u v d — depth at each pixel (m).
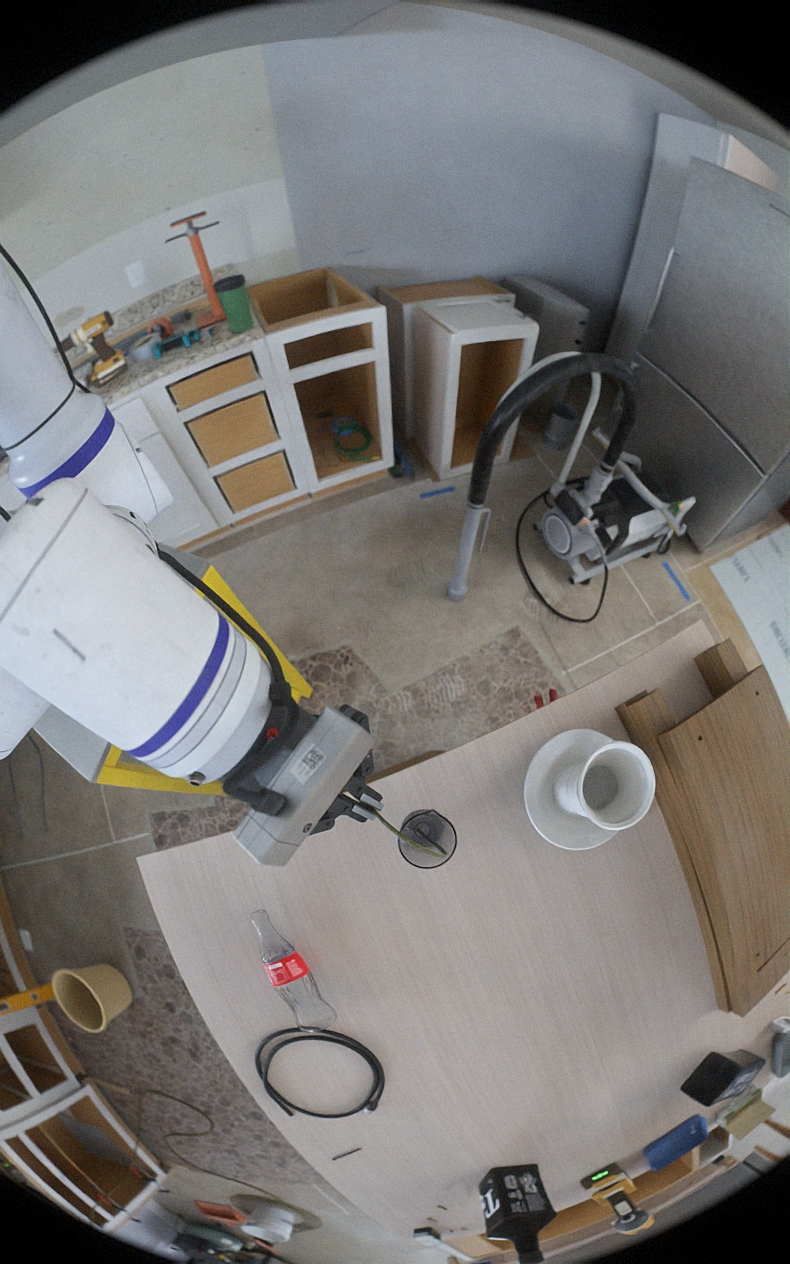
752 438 0.974
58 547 0.131
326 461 1.665
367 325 1.120
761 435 0.926
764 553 1.608
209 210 0.784
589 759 0.371
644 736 0.448
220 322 0.957
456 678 1.472
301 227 0.993
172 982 1.067
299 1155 0.680
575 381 2.143
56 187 0.350
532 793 0.453
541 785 0.464
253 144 0.564
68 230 0.561
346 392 1.796
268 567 1.695
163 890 0.442
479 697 1.441
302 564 1.689
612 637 1.493
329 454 1.674
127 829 1.309
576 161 0.737
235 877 0.451
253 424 1.232
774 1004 0.258
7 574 0.116
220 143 0.512
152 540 0.263
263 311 1.284
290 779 0.198
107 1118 0.564
